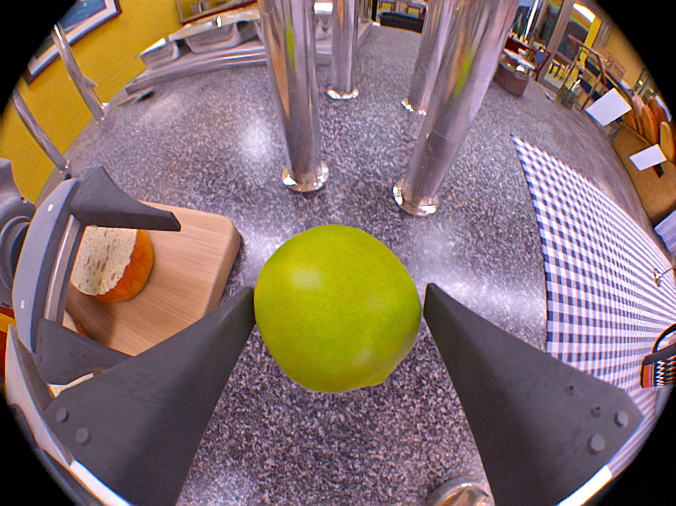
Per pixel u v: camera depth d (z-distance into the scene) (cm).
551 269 17.8
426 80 21.8
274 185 21.1
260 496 10.5
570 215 20.9
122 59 82.9
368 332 7.0
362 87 28.7
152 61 32.9
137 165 23.4
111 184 9.3
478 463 11.3
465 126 11.6
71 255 8.9
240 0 115.0
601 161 29.3
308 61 10.6
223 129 24.9
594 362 13.3
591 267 17.9
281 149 23.0
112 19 46.2
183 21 110.8
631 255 18.8
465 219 19.9
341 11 15.9
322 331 6.9
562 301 16.4
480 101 9.9
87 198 8.5
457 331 6.2
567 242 19.2
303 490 11.1
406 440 12.9
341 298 7.2
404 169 22.0
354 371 7.1
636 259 18.5
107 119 32.2
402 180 20.8
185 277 15.4
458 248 18.7
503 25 5.1
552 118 32.5
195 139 24.5
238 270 17.8
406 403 14.0
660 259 18.6
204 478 10.7
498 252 18.6
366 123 24.9
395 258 9.2
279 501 10.5
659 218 20.1
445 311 7.3
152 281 15.2
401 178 21.6
